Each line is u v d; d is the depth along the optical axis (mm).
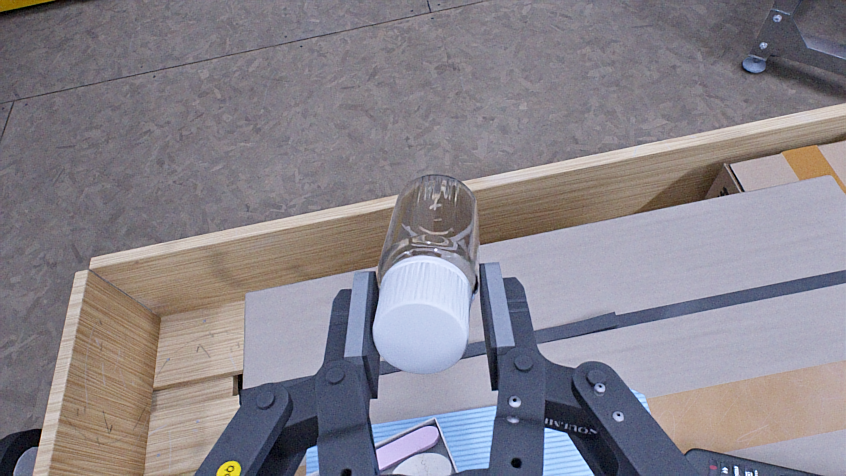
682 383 445
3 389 1072
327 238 815
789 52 1153
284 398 142
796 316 461
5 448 862
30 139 1437
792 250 492
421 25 1480
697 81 1259
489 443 435
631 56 1326
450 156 1235
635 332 471
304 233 793
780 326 459
